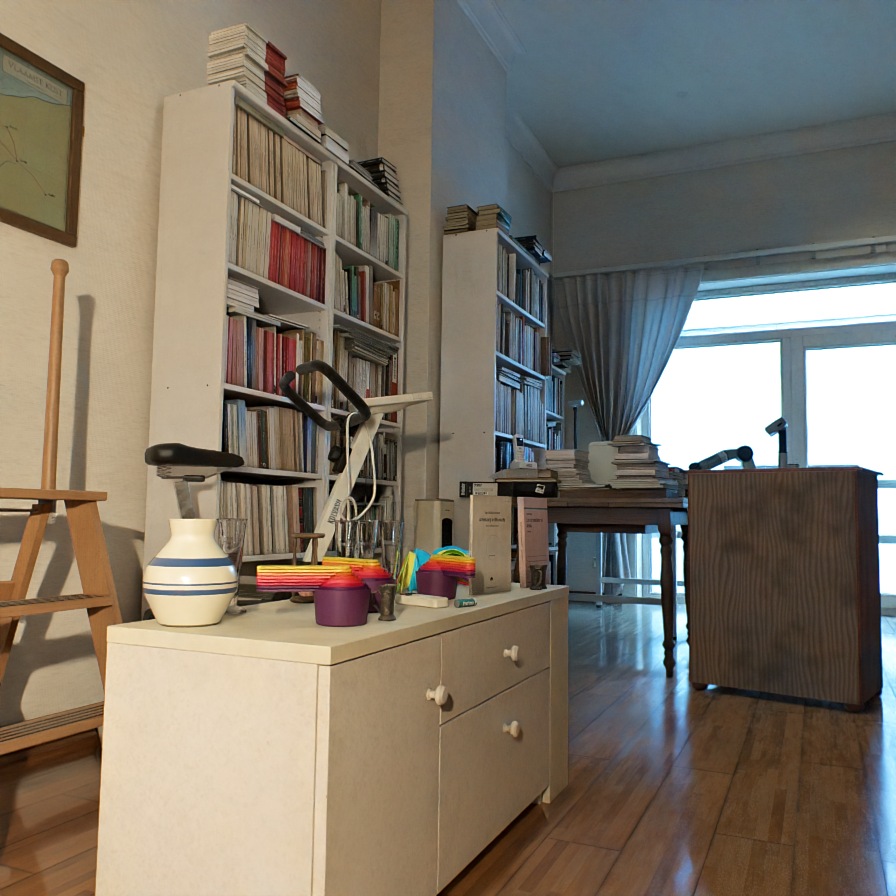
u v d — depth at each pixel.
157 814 1.132
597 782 2.017
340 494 2.511
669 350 6.253
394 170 3.631
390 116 4.089
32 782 1.951
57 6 2.370
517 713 1.675
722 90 5.460
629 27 4.776
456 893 1.412
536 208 6.457
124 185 2.589
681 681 3.293
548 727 1.863
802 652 2.901
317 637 1.112
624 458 3.532
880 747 2.371
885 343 5.874
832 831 1.721
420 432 3.884
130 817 1.151
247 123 2.715
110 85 2.544
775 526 2.987
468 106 4.418
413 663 1.251
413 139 4.024
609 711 2.762
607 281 6.476
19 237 2.243
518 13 4.660
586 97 5.578
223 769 1.092
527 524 1.968
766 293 6.268
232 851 1.076
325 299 3.112
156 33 2.728
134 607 2.595
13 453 2.214
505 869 1.511
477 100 4.539
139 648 1.168
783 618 2.948
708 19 4.688
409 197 4.008
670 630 3.384
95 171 2.485
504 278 4.019
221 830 1.086
